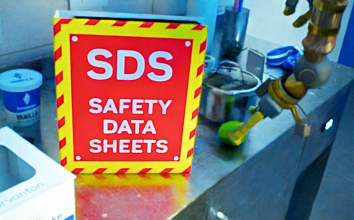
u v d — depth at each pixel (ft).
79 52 2.241
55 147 2.861
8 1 3.364
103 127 2.485
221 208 3.079
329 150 5.414
